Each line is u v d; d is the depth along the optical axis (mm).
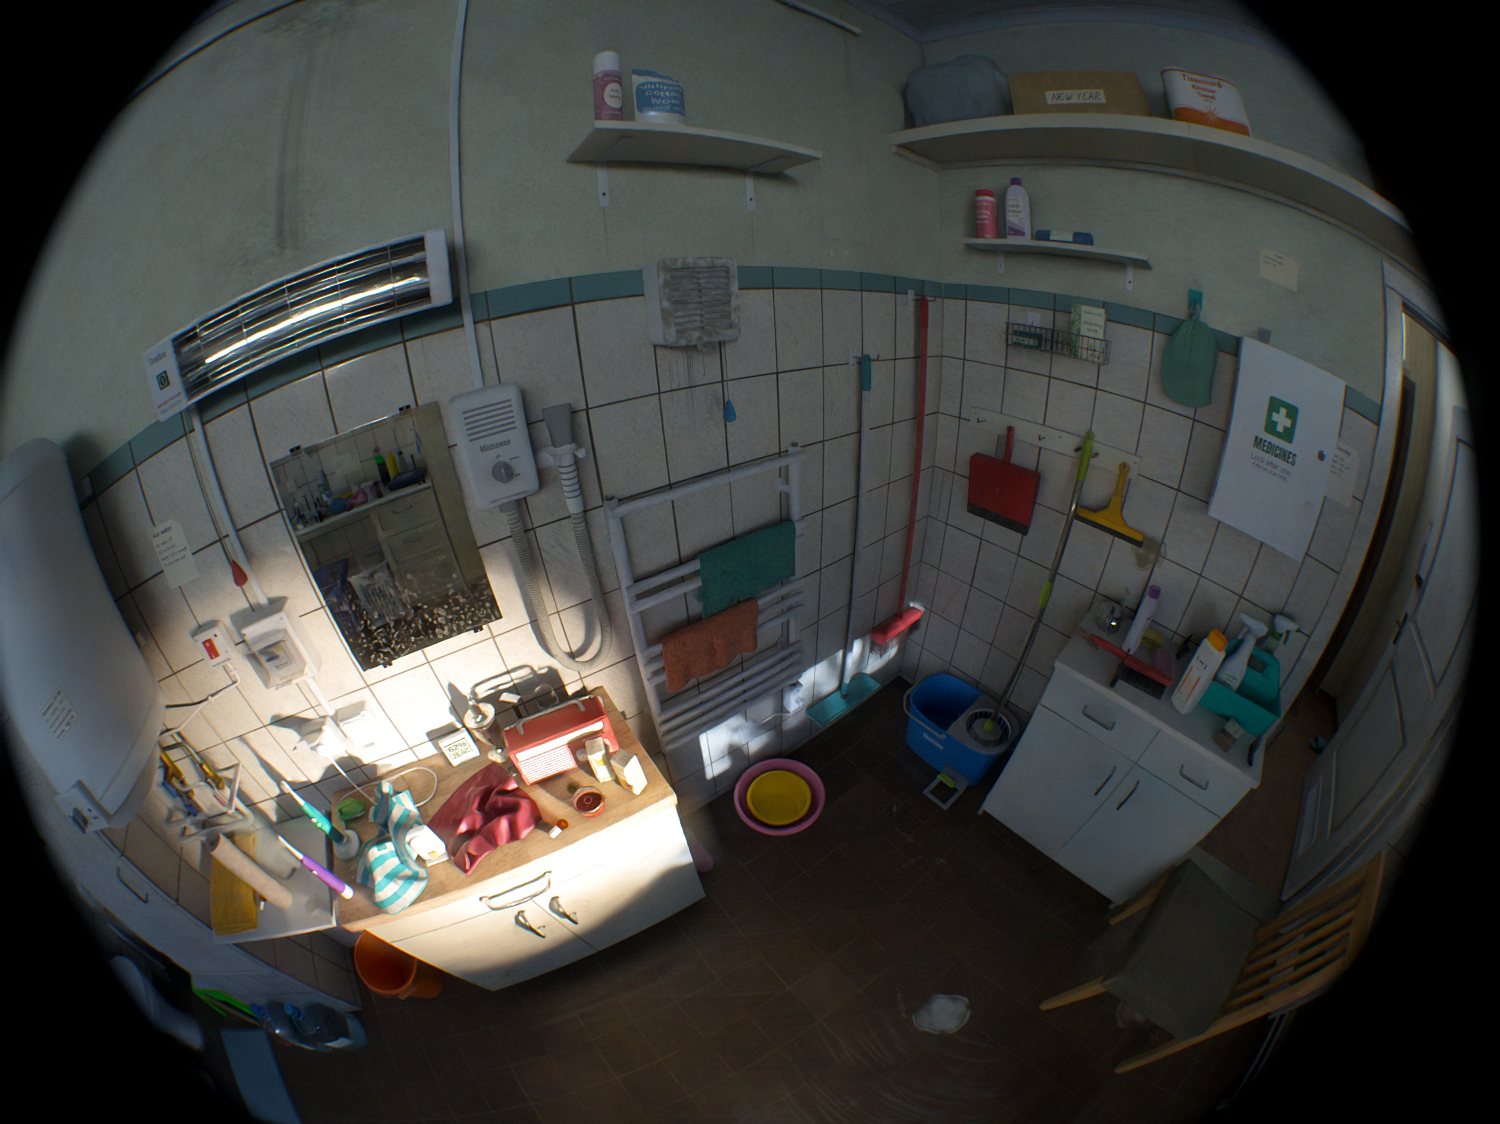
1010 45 620
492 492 724
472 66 418
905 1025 788
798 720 1738
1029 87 566
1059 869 1121
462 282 613
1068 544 1241
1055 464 1204
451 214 555
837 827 1484
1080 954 802
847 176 942
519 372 748
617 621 1078
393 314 512
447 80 410
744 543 1078
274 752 633
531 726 852
